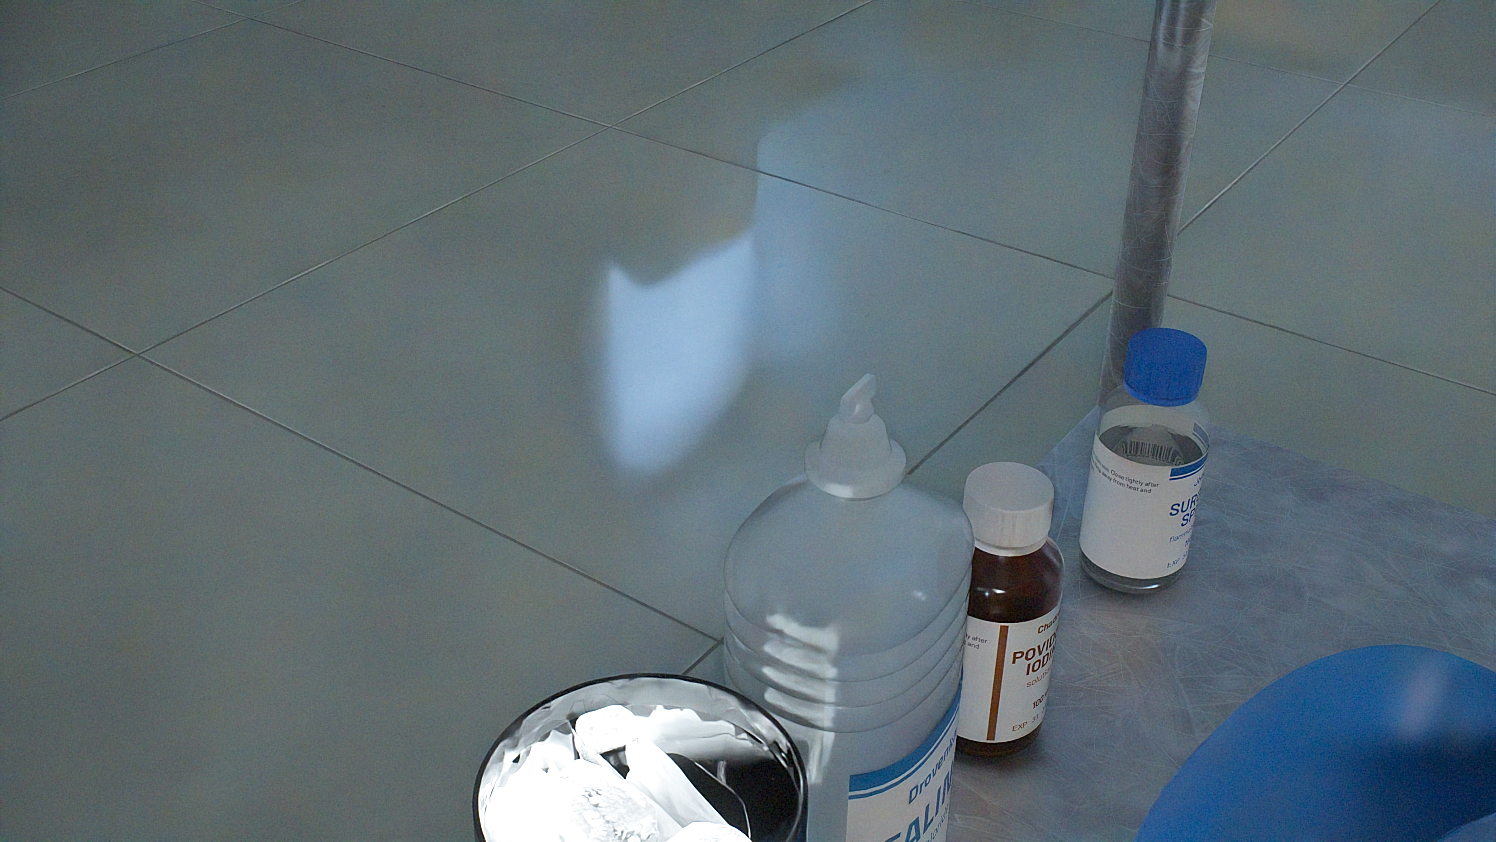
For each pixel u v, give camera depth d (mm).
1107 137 1662
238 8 2009
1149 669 609
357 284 1381
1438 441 1177
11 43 1897
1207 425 755
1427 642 623
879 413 1207
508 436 1179
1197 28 655
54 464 1146
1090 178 1574
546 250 1437
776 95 1760
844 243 1451
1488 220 1495
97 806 867
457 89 1775
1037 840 536
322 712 929
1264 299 1362
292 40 1909
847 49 1887
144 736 912
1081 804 550
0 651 974
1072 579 656
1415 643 622
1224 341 1301
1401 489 711
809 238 1459
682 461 1152
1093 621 633
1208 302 1357
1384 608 640
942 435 1181
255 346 1291
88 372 1254
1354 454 1162
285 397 1225
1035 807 549
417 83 1790
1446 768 562
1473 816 543
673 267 1410
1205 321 1329
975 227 1479
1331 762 564
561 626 995
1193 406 1216
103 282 1383
